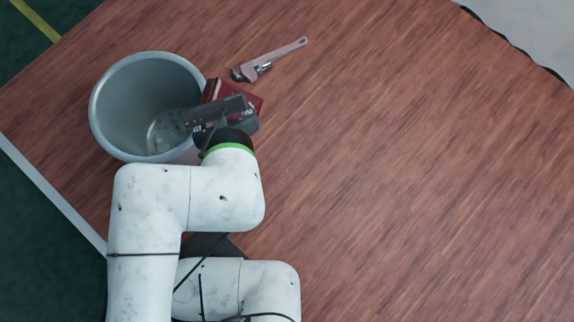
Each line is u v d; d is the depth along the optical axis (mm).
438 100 1229
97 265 1788
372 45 1275
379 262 1105
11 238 1815
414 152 1186
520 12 1182
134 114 1106
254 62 1235
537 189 1160
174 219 583
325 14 1302
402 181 1163
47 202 1858
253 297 794
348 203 1146
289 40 1277
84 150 1180
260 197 625
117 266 548
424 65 1258
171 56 960
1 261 1789
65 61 1253
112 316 540
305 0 1315
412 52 1270
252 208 610
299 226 1128
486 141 1196
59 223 1833
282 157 1179
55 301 1748
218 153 667
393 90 1236
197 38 1277
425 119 1212
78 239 1816
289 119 1209
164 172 591
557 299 1083
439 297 1082
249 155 685
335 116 1213
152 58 968
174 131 1192
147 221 559
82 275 1776
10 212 1845
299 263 1102
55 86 1231
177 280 825
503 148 1191
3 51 2053
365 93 1233
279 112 1215
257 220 623
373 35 1284
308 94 1230
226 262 861
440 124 1209
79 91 1227
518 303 1080
